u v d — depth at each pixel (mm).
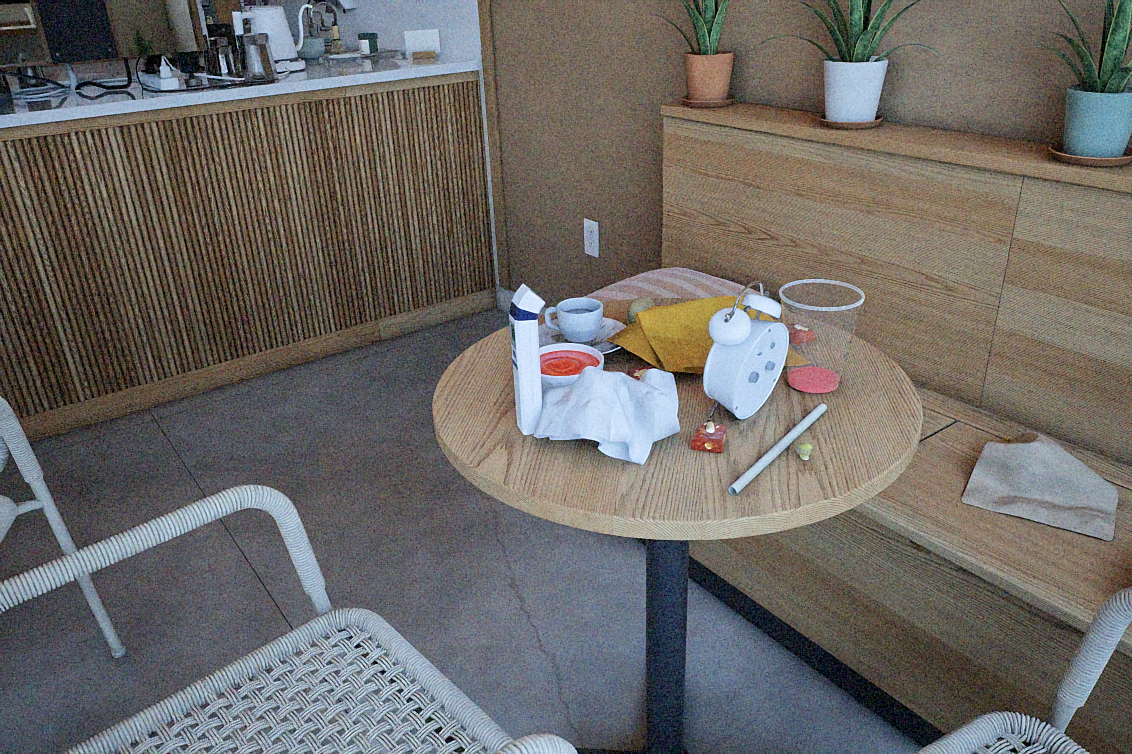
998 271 1542
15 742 1561
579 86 2593
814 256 1867
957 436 1560
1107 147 1377
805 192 1837
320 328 2988
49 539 2118
